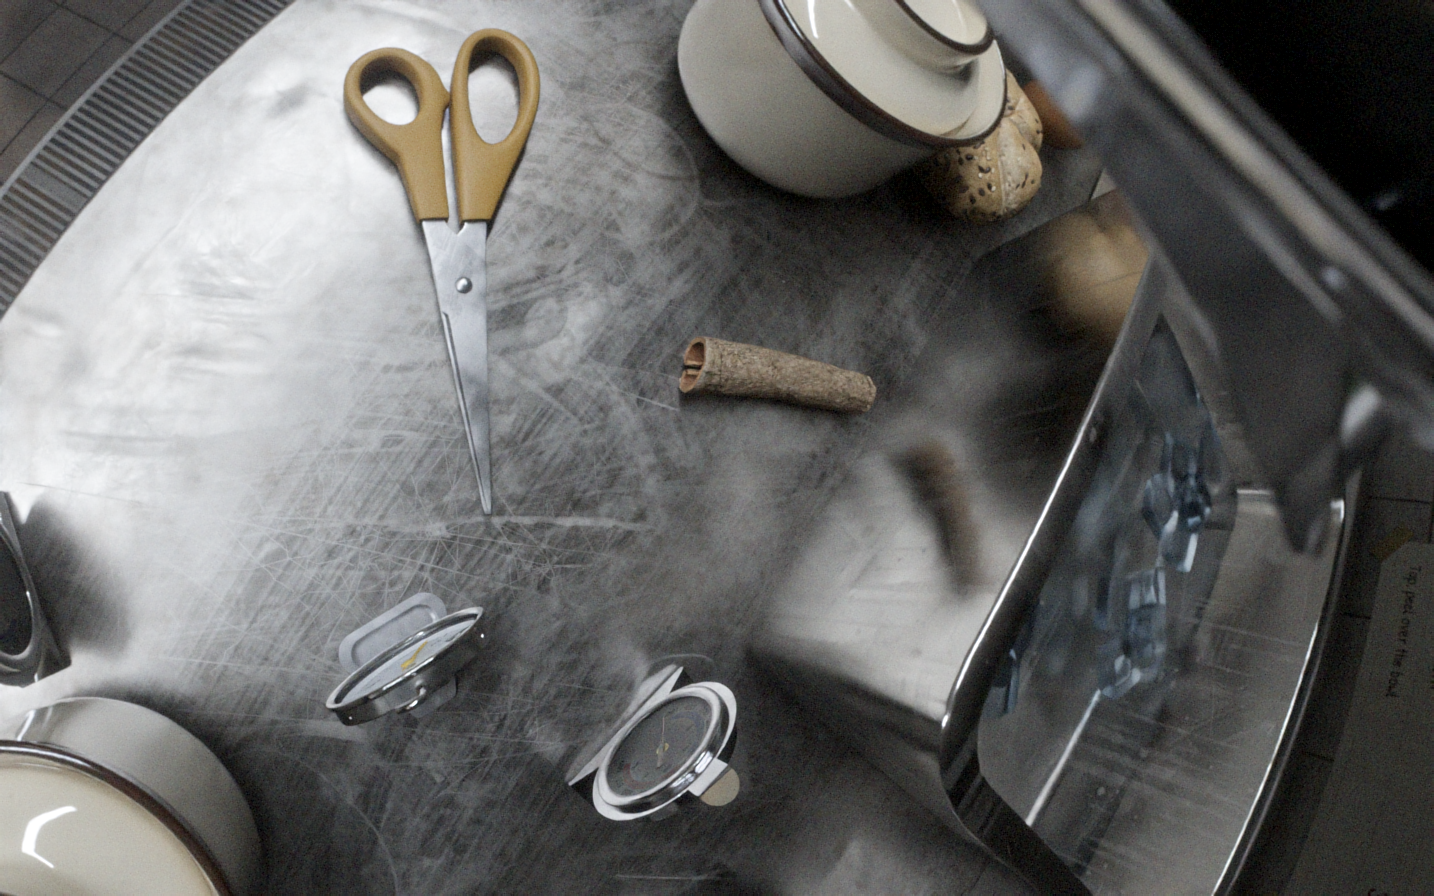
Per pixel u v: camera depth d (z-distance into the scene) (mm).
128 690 217
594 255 246
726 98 212
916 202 295
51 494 192
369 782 258
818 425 299
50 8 543
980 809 171
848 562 255
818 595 261
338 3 182
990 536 191
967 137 197
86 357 187
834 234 282
